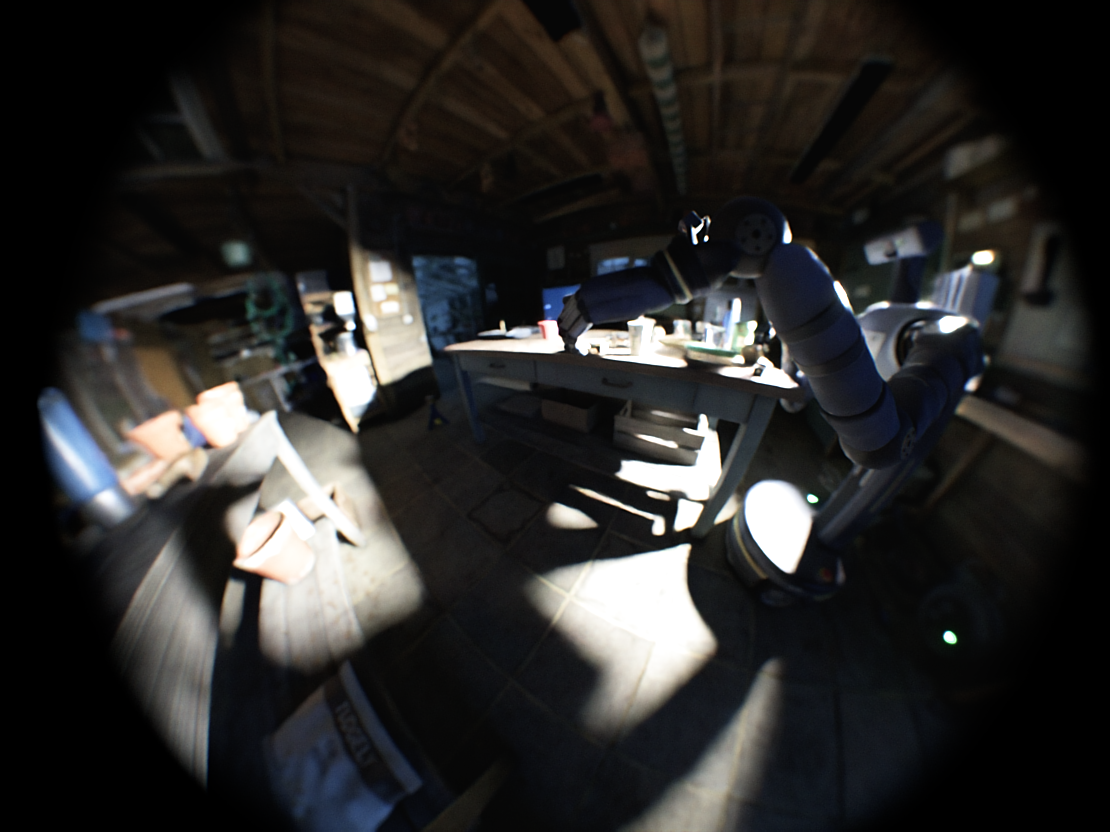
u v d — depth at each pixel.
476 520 0.922
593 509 0.994
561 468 1.294
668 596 0.570
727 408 0.538
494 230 2.306
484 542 0.812
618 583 0.645
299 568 0.296
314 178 0.582
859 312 0.785
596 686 0.329
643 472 0.907
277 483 0.847
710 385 0.544
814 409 1.380
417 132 0.750
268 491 0.748
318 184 0.642
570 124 0.949
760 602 0.450
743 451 0.541
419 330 2.071
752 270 0.118
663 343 0.821
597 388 0.761
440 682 0.292
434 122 0.708
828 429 1.130
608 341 0.918
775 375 0.462
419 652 0.358
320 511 0.706
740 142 0.774
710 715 0.197
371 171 0.933
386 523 0.820
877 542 0.396
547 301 1.278
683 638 0.424
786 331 0.128
